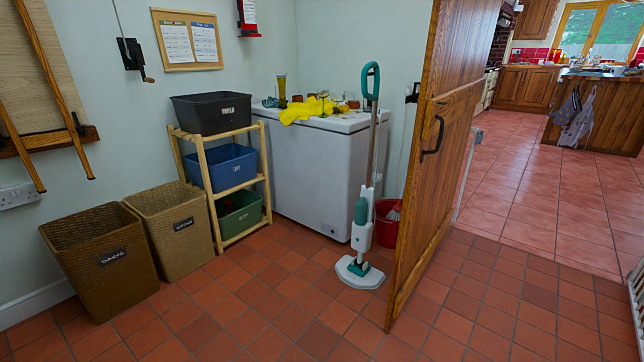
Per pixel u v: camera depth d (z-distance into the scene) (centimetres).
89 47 132.6
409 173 97.6
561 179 293.8
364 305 148.9
